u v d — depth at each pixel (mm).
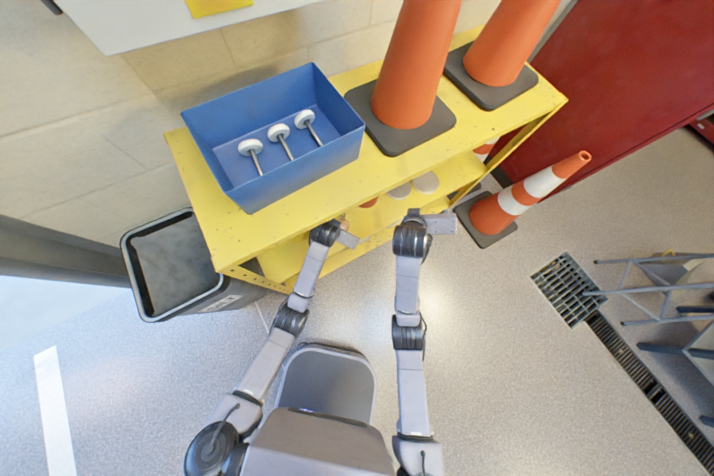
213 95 591
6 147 474
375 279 1425
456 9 414
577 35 1017
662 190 1796
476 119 685
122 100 506
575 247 1584
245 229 527
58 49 400
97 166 595
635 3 851
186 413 1144
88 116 499
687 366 1367
